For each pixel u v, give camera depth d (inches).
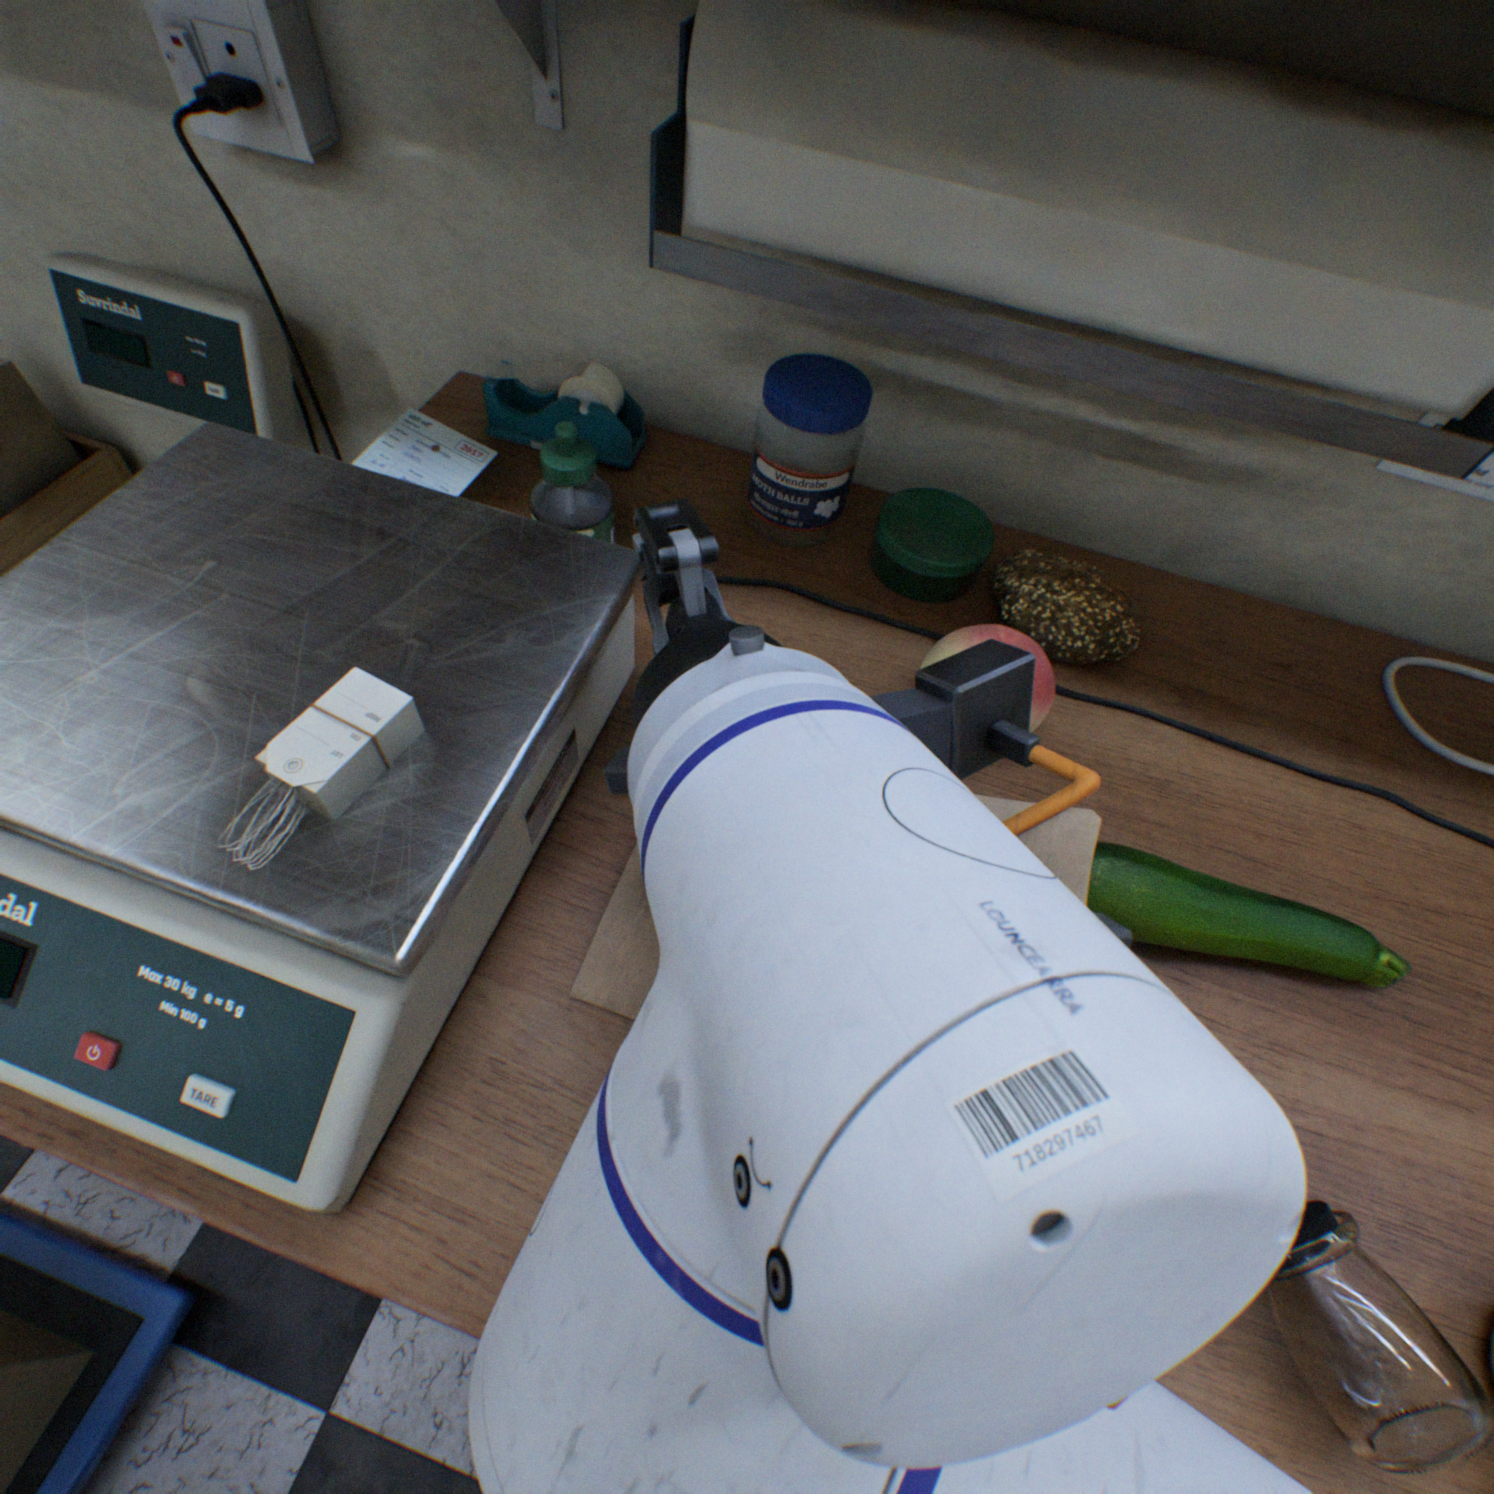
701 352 26.15
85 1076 12.43
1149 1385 8.27
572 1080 14.86
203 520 16.31
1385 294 15.27
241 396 28.31
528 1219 13.50
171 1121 12.25
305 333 30.86
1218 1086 4.52
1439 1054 16.83
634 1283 7.05
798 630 22.34
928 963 5.22
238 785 12.84
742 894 6.61
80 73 25.49
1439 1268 14.43
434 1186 13.65
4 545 35.65
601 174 22.82
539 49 20.55
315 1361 35.10
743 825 7.18
